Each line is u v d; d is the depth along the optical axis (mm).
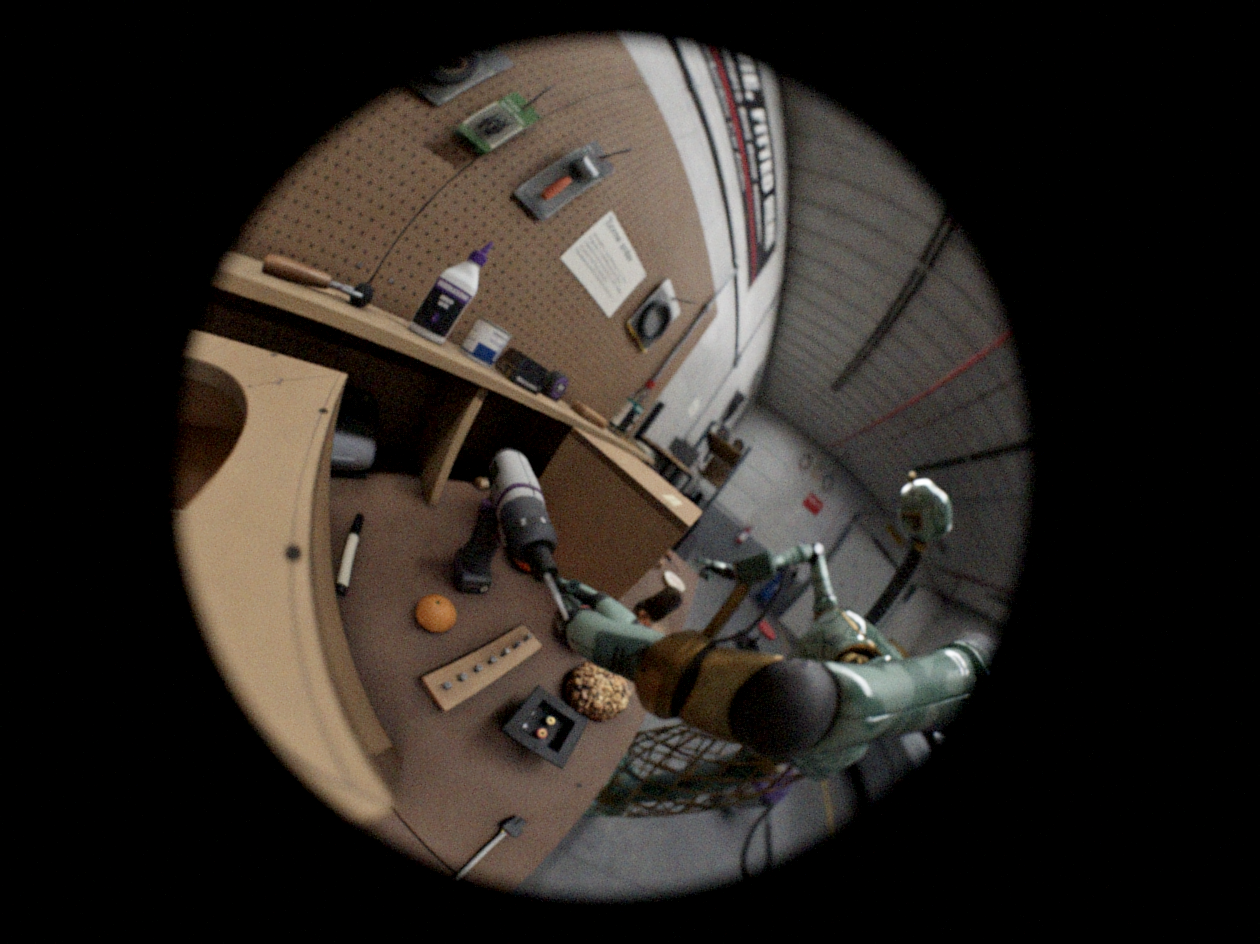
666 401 1296
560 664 266
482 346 324
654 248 509
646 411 1148
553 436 784
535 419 678
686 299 776
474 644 217
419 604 184
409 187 96
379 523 249
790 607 3630
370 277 166
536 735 133
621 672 122
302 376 73
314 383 83
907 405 1020
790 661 66
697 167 312
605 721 201
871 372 1425
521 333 468
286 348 102
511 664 205
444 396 376
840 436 2948
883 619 2097
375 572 190
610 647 132
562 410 486
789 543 3996
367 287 134
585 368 687
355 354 226
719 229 599
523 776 87
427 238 192
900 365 942
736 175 370
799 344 2257
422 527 314
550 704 172
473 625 241
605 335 649
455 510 409
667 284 627
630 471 420
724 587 3683
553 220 307
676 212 432
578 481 434
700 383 1509
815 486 3854
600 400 841
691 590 761
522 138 116
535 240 324
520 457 293
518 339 474
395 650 136
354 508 224
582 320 557
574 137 148
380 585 184
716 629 115
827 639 224
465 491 480
